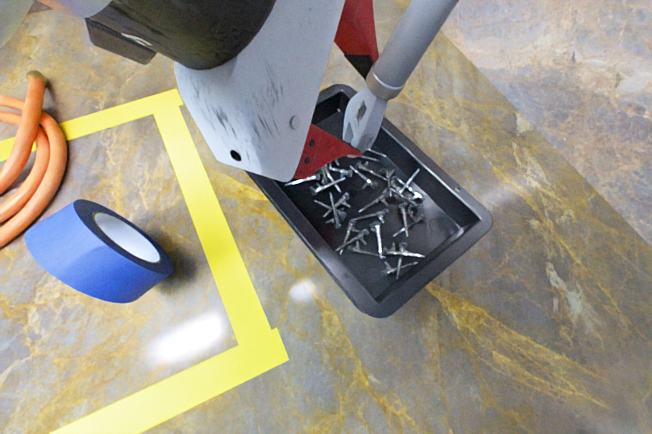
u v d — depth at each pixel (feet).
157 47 0.239
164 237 1.094
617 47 1.009
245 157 0.342
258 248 1.096
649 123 1.021
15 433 0.835
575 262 1.141
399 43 0.446
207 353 0.944
